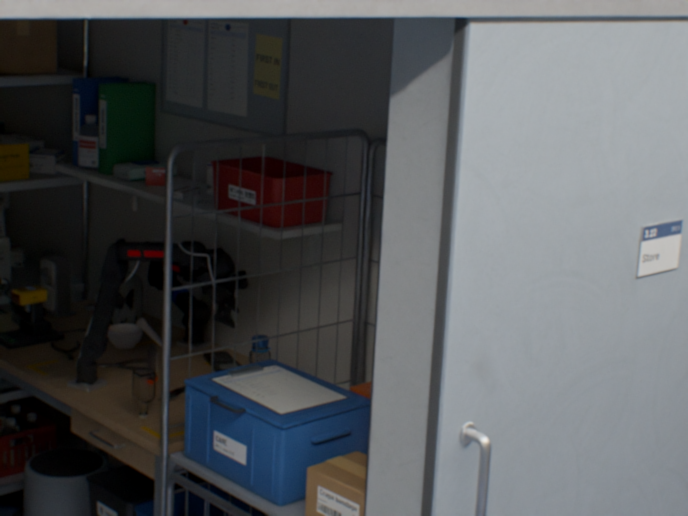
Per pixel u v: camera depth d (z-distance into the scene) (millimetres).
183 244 3756
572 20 2461
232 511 3183
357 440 3248
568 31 2460
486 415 2536
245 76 4115
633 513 2990
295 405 3178
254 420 3139
